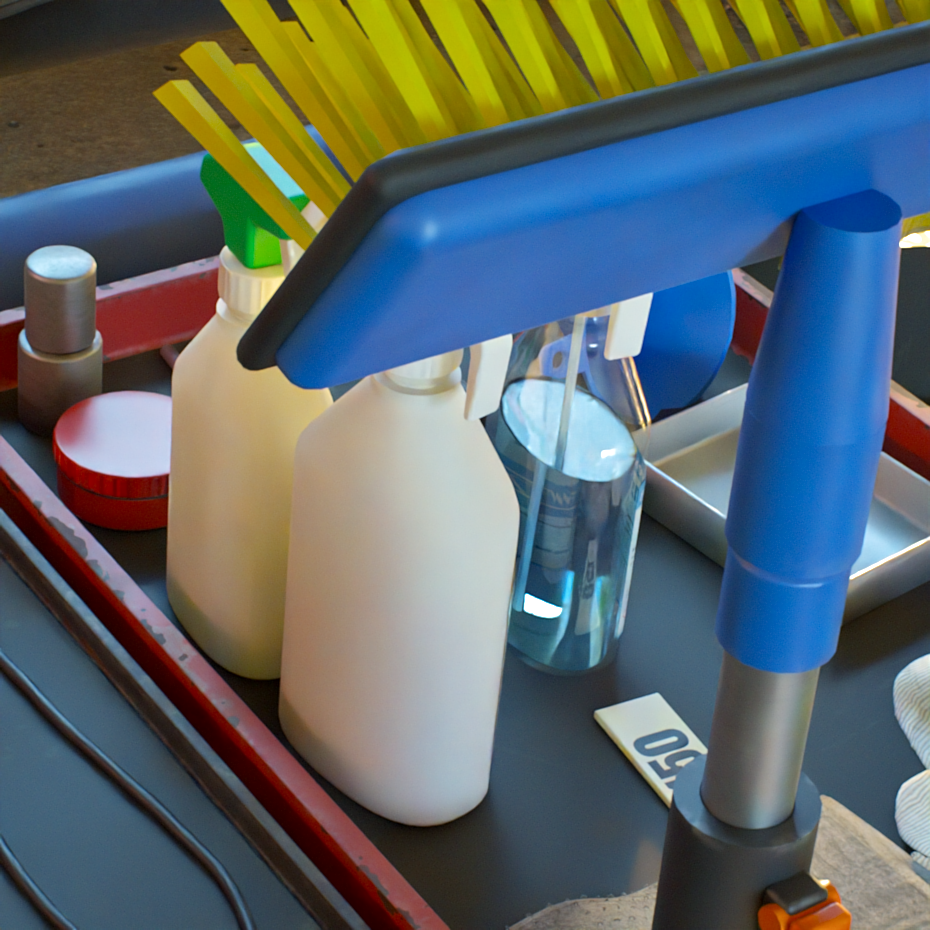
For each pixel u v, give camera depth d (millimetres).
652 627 1299
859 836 1168
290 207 568
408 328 540
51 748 1156
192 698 1186
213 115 577
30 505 1281
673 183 531
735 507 624
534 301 561
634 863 1163
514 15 529
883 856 1158
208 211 1549
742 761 658
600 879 1153
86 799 1132
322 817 1115
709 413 1417
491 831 1172
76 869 1097
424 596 1099
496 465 1103
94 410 1348
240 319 1171
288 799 1133
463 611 1104
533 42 530
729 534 629
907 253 2334
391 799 1162
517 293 550
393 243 504
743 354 1507
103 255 1512
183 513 1232
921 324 2381
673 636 1294
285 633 1185
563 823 1180
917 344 2392
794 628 631
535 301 561
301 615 1160
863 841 1165
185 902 1087
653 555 1346
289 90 542
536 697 1249
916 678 1255
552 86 530
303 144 576
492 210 507
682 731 1230
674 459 1412
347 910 1073
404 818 1165
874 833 1177
